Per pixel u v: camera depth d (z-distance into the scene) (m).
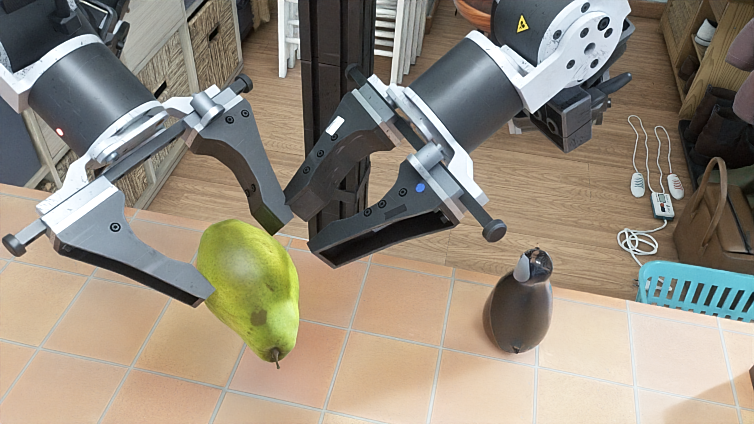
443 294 0.613
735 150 2.029
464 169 0.358
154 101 0.374
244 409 0.517
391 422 0.515
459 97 0.361
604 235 1.841
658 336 0.589
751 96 1.424
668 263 1.427
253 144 0.405
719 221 1.600
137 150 0.377
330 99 0.657
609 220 1.888
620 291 1.690
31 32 0.356
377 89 0.421
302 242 0.654
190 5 1.909
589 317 0.601
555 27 0.347
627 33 0.415
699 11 2.280
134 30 1.612
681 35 2.449
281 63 2.337
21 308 0.579
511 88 0.363
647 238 1.840
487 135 0.380
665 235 1.853
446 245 1.784
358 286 0.616
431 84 0.368
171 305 0.589
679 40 2.467
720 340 0.589
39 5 0.356
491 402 0.532
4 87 0.353
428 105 0.364
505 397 0.536
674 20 2.552
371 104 0.410
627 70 2.523
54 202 0.345
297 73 2.397
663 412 0.532
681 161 2.112
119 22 0.572
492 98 0.363
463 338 0.577
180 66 1.943
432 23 2.721
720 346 0.584
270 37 2.585
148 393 0.523
